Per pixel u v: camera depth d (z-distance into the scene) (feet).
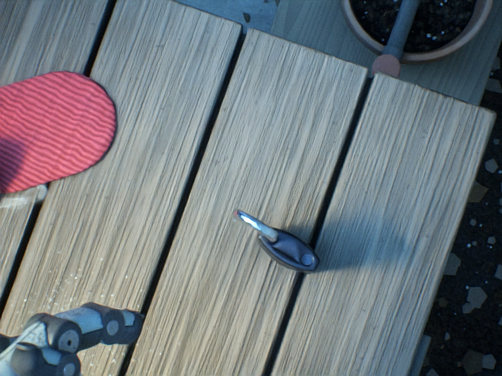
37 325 2.942
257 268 3.646
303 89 3.685
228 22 3.699
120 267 3.645
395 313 3.637
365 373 3.624
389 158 3.670
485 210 5.464
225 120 3.677
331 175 3.668
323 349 3.629
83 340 2.988
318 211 3.660
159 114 3.678
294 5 4.973
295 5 4.973
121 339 3.096
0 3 3.701
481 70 4.956
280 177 3.665
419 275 3.645
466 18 4.600
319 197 3.661
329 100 3.682
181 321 3.634
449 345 5.420
